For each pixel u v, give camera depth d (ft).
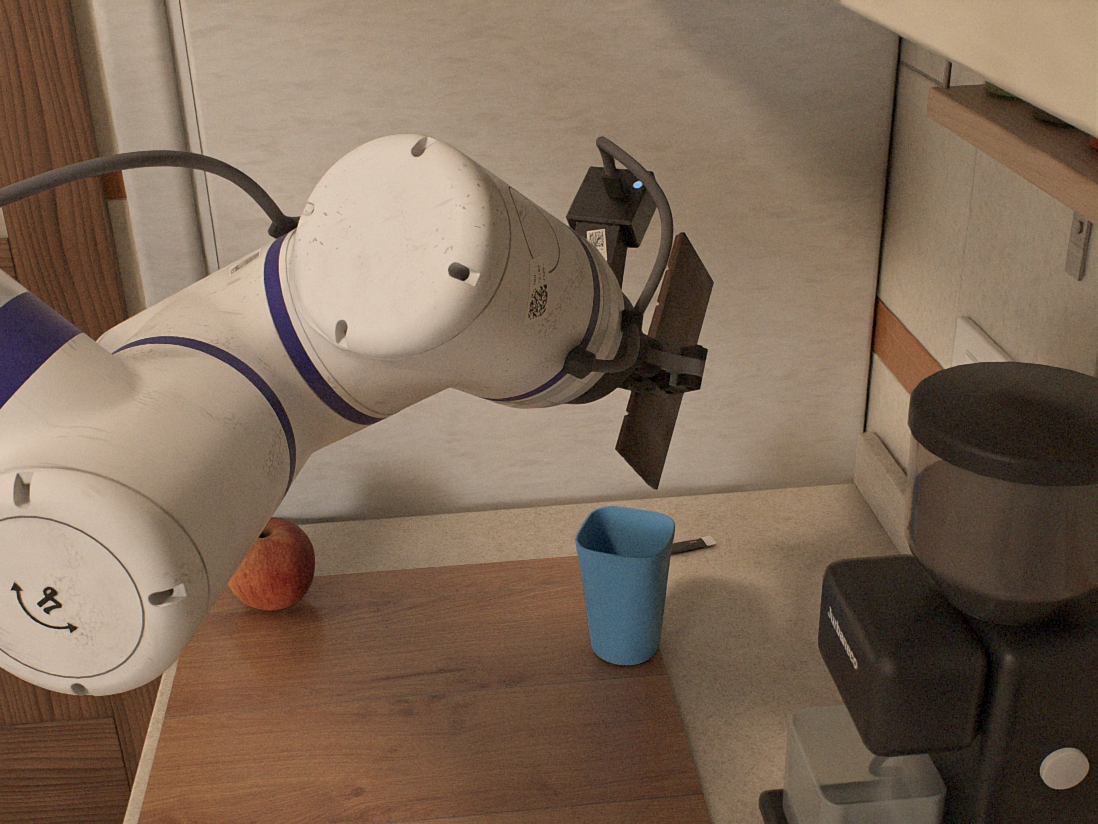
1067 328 2.563
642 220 2.451
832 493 3.733
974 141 2.350
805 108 3.361
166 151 1.715
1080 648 2.054
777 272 3.556
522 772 2.717
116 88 3.161
